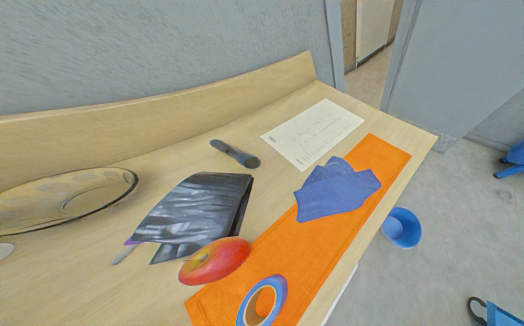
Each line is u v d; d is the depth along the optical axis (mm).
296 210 268
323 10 451
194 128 356
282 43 406
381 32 2376
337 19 487
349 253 232
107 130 295
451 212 1139
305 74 485
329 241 240
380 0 2045
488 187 1261
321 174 310
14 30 241
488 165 1384
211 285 215
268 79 409
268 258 228
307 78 499
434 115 1219
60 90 268
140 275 227
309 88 500
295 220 258
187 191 217
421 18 896
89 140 292
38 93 263
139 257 237
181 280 176
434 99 1131
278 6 370
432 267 946
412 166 326
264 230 251
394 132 387
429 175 1322
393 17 2622
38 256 245
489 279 930
